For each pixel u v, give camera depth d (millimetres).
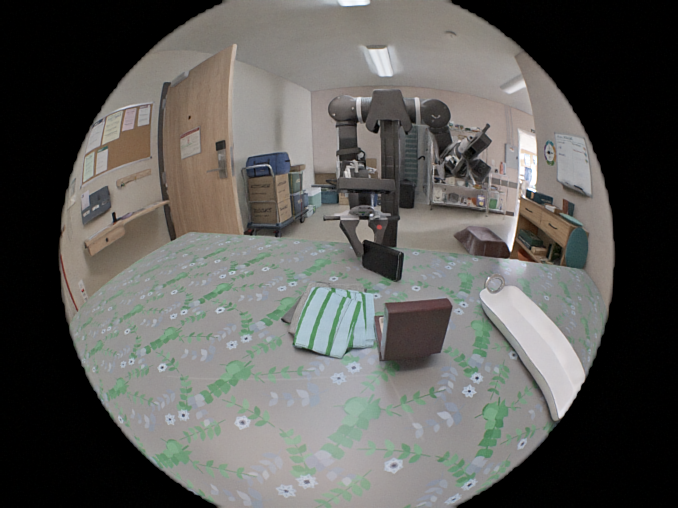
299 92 3692
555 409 86
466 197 4071
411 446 155
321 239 2809
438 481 102
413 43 1643
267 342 308
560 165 982
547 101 773
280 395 226
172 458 96
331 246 625
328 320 321
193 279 475
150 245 1529
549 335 224
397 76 3034
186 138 1335
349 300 361
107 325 270
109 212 1019
